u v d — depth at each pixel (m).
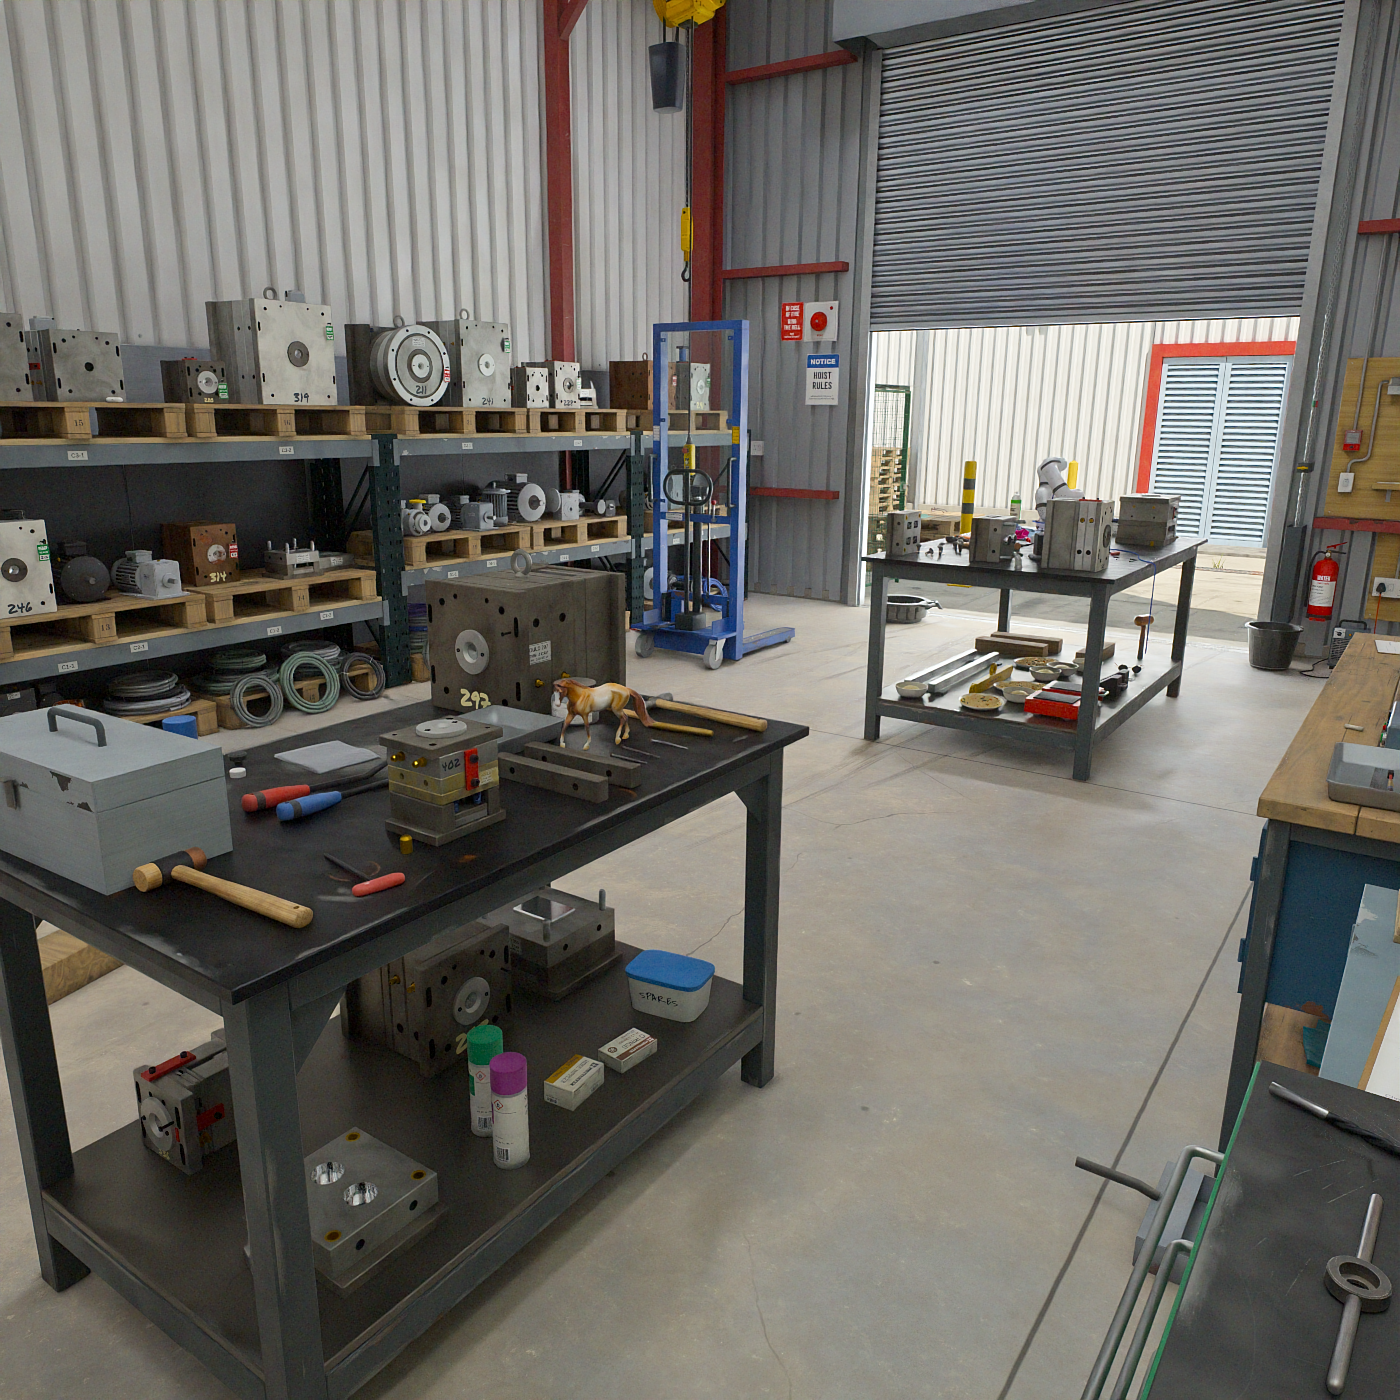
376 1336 1.632
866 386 8.569
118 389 4.800
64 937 3.037
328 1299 1.673
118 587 5.199
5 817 1.654
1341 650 6.900
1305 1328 0.738
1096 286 7.484
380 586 6.070
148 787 1.561
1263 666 6.905
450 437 6.306
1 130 4.848
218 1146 2.007
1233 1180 0.881
